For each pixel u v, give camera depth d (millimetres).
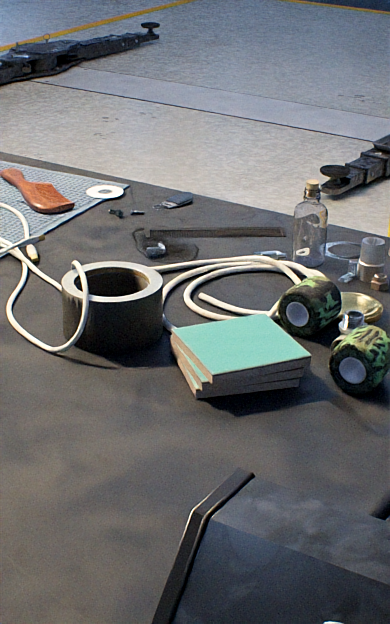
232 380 1012
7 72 6160
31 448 946
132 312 1092
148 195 1534
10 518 854
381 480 909
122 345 1104
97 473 913
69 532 839
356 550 654
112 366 1082
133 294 1098
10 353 1103
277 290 1251
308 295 1122
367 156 4779
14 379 1055
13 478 904
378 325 1174
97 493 887
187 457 937
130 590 779
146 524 851
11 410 1003
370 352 1014
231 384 1023
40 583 784
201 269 1287
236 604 659
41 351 1108
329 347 1126
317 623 636
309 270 1275
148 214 1466
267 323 1095
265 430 979
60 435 966
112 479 906
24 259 1296
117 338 1099
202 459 935
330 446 956
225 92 6096
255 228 1419
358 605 629
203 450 948
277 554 658
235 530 673
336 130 5451
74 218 1449
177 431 975
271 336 1069
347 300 1206
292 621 642
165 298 1227
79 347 1114
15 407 1008
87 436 965
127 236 1394
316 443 960
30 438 960
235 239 1390
